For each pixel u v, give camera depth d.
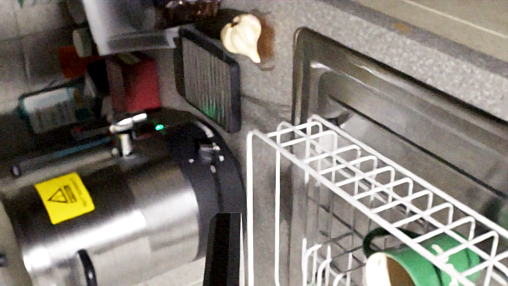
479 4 0.961
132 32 1.076
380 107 0.820
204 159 1.109
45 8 1.616
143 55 1.372
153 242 1.071
